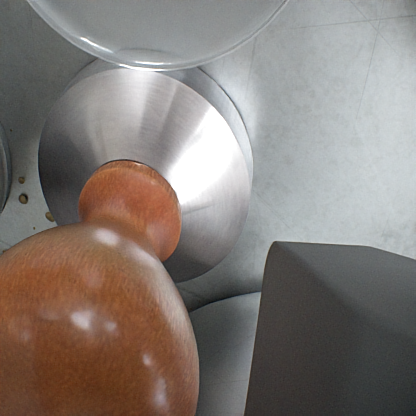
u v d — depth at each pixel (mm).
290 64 139
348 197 153
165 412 94
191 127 136
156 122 136
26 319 89
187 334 100
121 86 136
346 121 143
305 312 50
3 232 184
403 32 130
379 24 130
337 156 148
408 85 135
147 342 91
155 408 92
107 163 138
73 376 88
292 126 147
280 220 161
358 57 135
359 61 135
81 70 149
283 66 140
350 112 142
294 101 143
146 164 137
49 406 89
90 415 89
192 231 145
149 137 136
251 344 156
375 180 149
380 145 144
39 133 163
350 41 133
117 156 137
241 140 142
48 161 150
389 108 139
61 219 159
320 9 131
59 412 89
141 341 91
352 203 154
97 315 89
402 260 55
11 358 90
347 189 152
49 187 154
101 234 104
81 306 89
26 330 89
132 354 90
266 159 153
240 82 144
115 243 102
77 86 140
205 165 139
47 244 98
